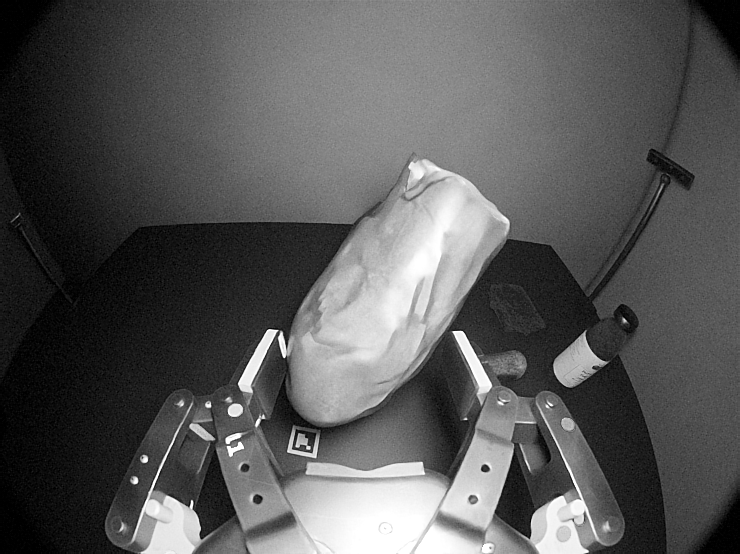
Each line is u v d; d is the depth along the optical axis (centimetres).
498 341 44.1
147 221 85.0
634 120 38.6
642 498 12.8
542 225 76.1
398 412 34.0
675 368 36.8
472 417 7.5
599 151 51.5
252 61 44.9
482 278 58.0
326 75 49.6
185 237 67.3
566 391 34.5
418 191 9.1
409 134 60.7
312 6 34.7
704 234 27.9
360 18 37.7
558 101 45.1
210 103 52.4
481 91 49.0
